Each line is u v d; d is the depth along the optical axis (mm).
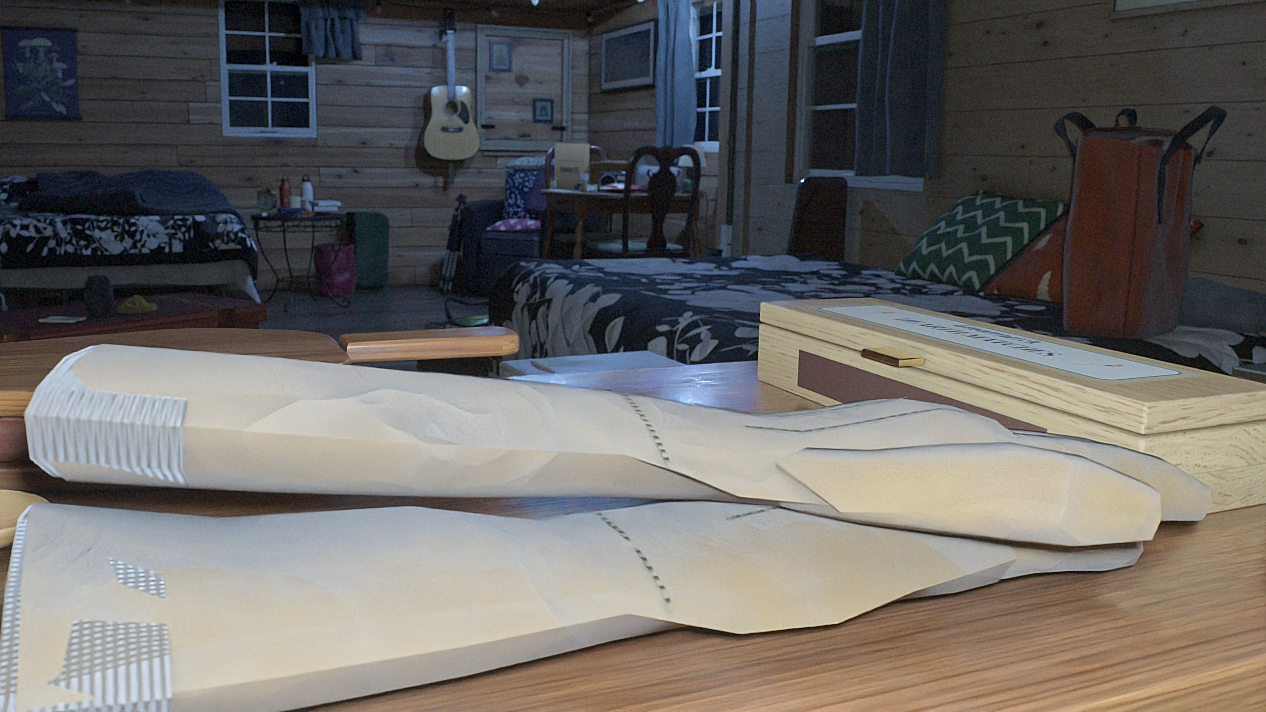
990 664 300
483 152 7713
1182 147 2299
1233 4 2485
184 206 5421
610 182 5956
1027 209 3022
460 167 7691
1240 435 432
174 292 5745
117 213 5293
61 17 6530
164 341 537
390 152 7478
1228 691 300
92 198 5181
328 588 250
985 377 490
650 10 6898
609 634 273
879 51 3595
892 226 3779
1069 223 2227
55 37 6529
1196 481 338
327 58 7084
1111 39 2843
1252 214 2490
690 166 6000
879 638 316
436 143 7383
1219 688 298
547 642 261
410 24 7379
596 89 7834
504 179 7834
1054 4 3021
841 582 299
